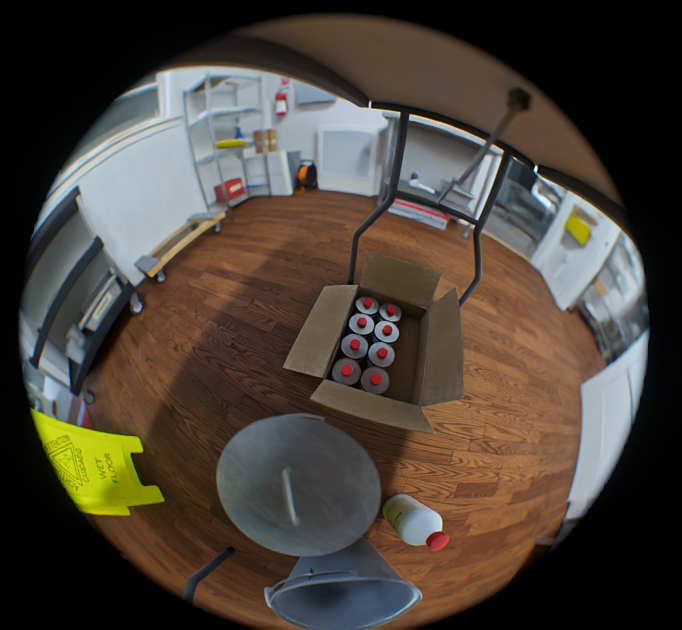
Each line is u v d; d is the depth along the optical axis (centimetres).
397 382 54.2
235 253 92.1
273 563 18.1
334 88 11.0
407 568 15.8
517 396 47.9
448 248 103.3
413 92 10.6
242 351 59.0
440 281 82.5
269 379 54.1
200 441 40.2
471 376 54.7
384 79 8.3
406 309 66.0
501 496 25.5
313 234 101.9
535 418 40.3
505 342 62.9
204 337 61.3
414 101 14.6
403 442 44.0
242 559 16.7
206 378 52.4
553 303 86.1
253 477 20.2
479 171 89.5
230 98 51.7
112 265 39.8
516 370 54.6
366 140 106.2
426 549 20.2
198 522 22.3
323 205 131.8
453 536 21.2
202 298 72.7
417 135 90.2
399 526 20.6
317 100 77.0
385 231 107.8
